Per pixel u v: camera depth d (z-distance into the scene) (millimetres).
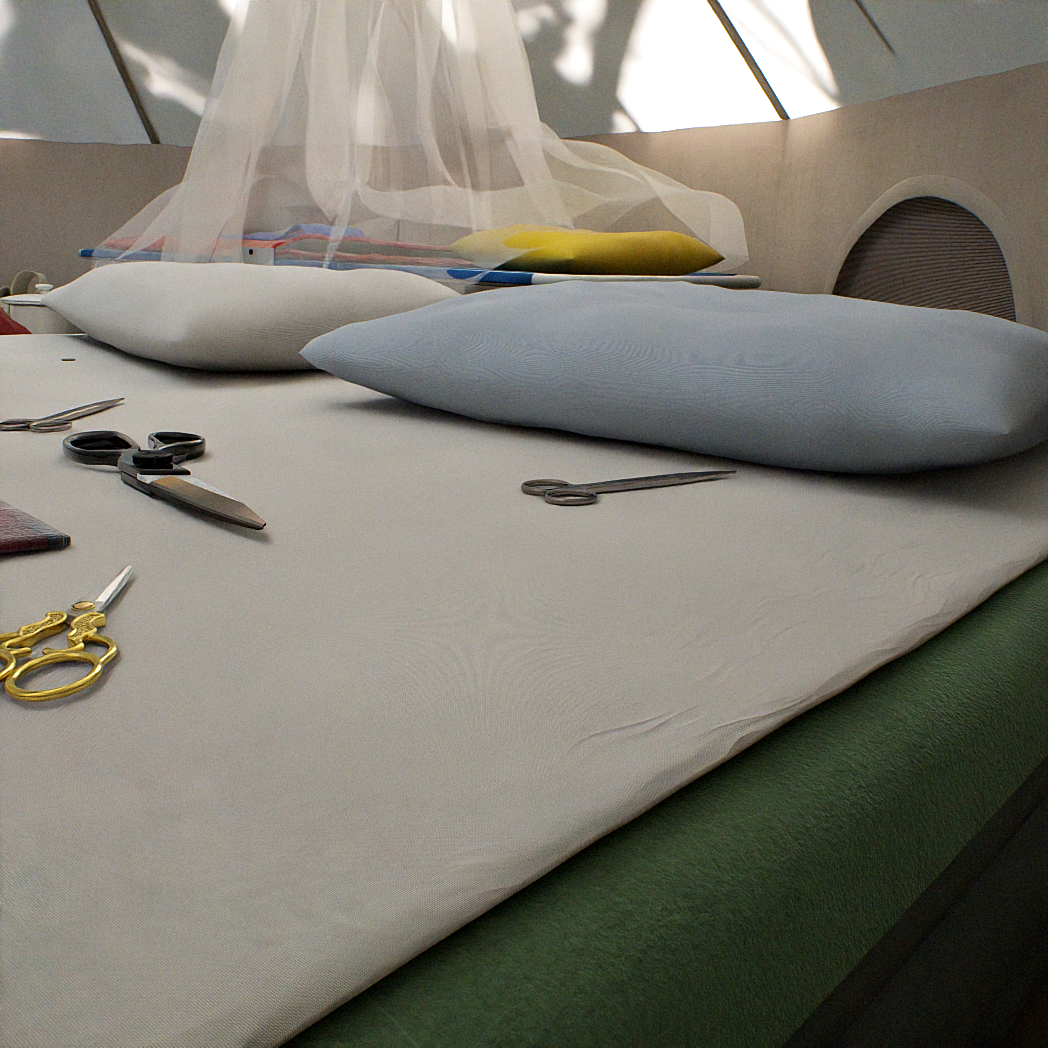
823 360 602
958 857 313
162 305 989
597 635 363
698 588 414
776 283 2064
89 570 418
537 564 440
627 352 680
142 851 226
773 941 239
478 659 336
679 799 267
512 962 206
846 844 271
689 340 665
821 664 341
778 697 313
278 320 985
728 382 631
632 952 217
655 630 371
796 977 241
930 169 1573
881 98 1700
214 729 284
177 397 876
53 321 2530
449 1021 190
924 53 1518
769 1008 232
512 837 236
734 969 228
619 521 519
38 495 534
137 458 547
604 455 688
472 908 211
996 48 1397
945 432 551
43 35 2670
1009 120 1415
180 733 281
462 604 389
